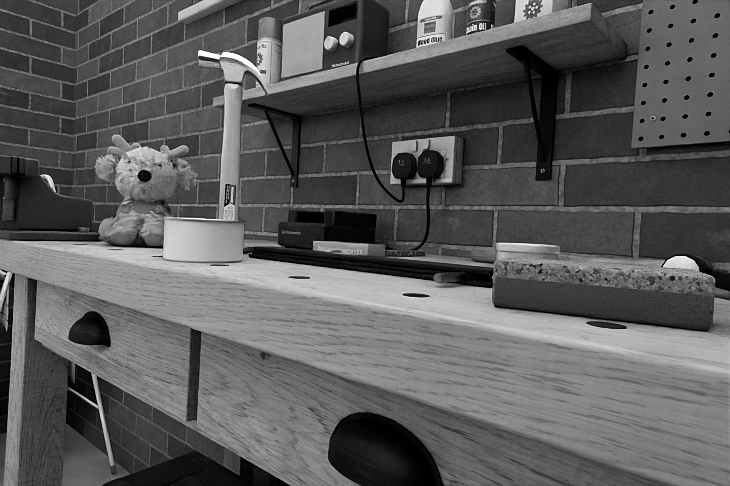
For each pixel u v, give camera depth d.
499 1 0.893
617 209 0.759
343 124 1.142
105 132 2.012
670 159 0.716
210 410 0.503
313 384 0.405
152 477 0.962
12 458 0.879
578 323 0.260
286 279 0.398
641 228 0.738
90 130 2.111
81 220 0.852
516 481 0.291
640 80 0.722
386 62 0.841
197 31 1.564
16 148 2.086
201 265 0.486
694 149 0.698
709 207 0.686
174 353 0.552
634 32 0.750
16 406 0.874
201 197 1.538
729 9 0.659
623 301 0.271
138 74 1.827
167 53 1.688
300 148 1.239
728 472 0.182
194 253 0.512
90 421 2.055
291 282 0.379
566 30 0.660
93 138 2.090
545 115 0.828
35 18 2.117
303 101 1.093
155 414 1.702
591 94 0.787
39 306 0.845
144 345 0.599
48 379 0.887
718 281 0.489
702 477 0.187
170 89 1.673
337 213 0.898
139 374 0.606
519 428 0.232
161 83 1.714
